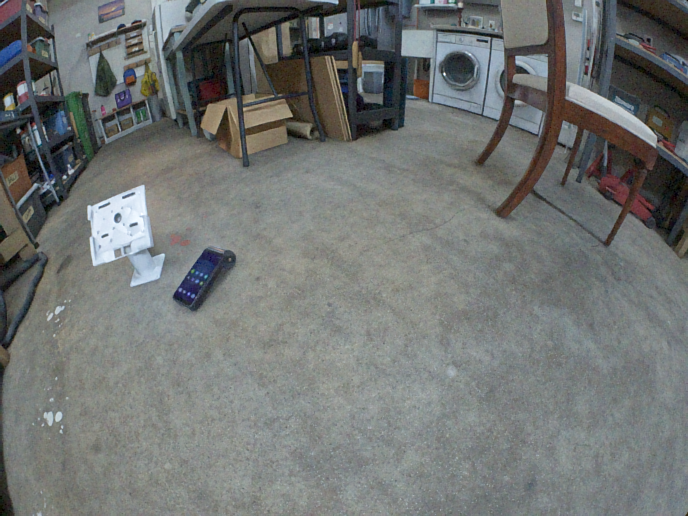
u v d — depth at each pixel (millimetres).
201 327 449
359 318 469
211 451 280
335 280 540
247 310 483
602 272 521
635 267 523
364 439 308
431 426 315
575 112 425
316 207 756
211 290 520
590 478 174
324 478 265
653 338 321
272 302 498
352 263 577
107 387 321
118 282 532
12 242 474
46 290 489
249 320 465
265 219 717
